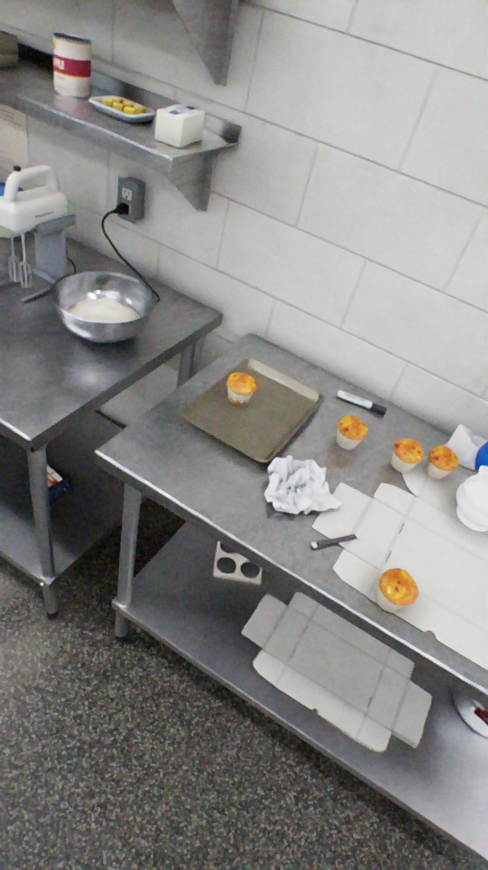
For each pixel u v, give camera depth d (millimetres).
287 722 1422
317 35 1087
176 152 1129
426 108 1063
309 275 1392
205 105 1283
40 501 1311
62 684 1604
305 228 1328
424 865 1465
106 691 1617
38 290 1471
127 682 1649
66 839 1340
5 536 1638
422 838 1512
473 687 912
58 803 1390
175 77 1282
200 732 1591
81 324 1254
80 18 1317
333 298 1393
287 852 1421
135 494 1210
